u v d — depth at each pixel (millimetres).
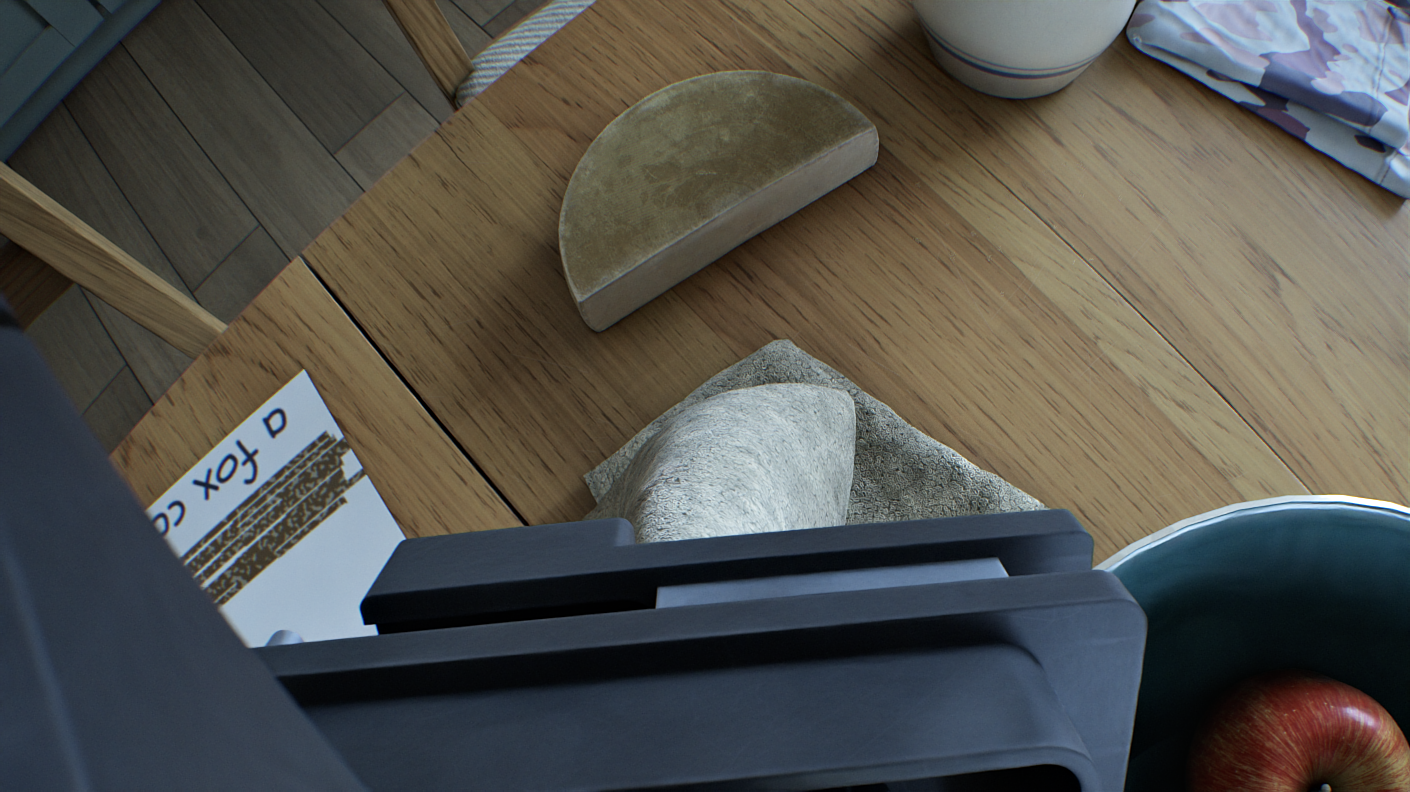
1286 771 281
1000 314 381
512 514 379
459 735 89
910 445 363
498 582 109
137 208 1220
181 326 654
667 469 234
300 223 1203
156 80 1245
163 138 1232
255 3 1251
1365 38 382
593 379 383
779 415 295
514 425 383
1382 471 370
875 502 366
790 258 386
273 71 1234
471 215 393
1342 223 381
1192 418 374
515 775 84
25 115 1218
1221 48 378
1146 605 306
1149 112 388
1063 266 382
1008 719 88
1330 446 371
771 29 398
